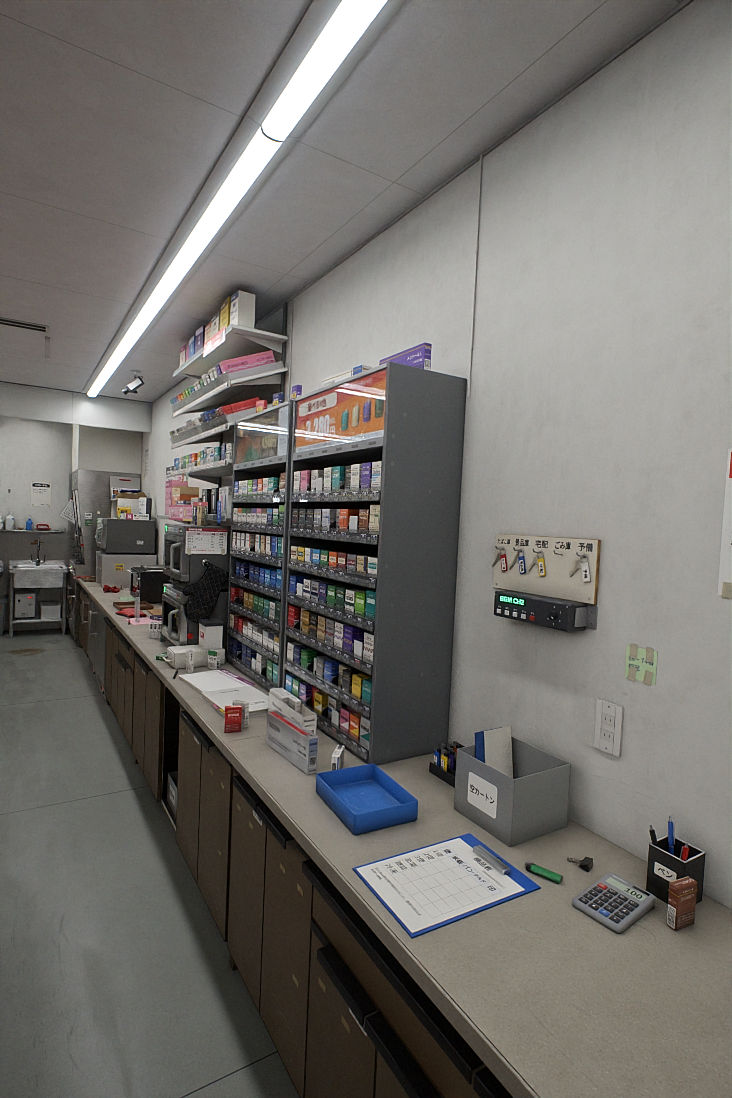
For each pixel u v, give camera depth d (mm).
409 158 1817
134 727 3373
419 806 1494
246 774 1663
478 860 1256
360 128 1689
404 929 1036
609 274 1392
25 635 6740
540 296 1575
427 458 1760
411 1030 1029
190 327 3556
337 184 1975
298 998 1429
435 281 1972
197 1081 1528
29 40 1425
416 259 2068
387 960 1053
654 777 1277
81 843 2593
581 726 1442
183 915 2158
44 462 7013
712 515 1178
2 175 2012
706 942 1040
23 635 6736
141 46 1427
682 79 1245
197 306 3192
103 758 3493
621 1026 854
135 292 3029
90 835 2660
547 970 956
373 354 2308
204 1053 1609
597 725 1395
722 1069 792
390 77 1491
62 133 1772
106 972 1875
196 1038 1654
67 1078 1521
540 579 1545
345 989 1167
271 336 2949
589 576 1409
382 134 1710
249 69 1485
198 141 1781
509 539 1644
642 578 1308
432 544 1792
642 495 1310
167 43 1415
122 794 3059
